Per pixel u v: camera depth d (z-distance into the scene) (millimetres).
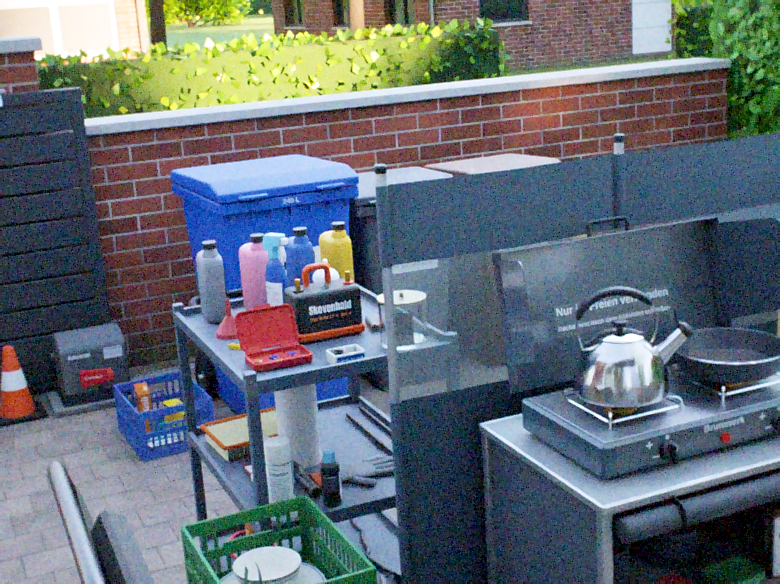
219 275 3039
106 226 5315
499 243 2410
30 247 5032
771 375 2265
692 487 2073
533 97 6105
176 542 3696
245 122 5482
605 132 6342
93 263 5146
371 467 2919
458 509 2526
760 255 2448
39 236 5038
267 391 2543
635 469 2107
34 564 3610
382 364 2649
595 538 2065
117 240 5350
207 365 4926
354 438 3161
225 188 4259
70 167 5029
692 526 2462
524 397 2526
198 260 3067
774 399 2234
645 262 2493
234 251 4327
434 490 2492
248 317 2756
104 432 4694
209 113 5372
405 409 2421
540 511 2239
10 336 5079
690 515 2047
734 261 2504
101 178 5258
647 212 2565
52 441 4633
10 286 5032
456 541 2542
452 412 2462
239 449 3070
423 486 2480
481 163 5151
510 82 5996
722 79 6595
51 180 5008
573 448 2163
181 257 5495
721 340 2442
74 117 4976
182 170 4733
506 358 2361
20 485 4221
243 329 2747
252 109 5453
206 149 5432
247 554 2501
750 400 2237
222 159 5475
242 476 2956
